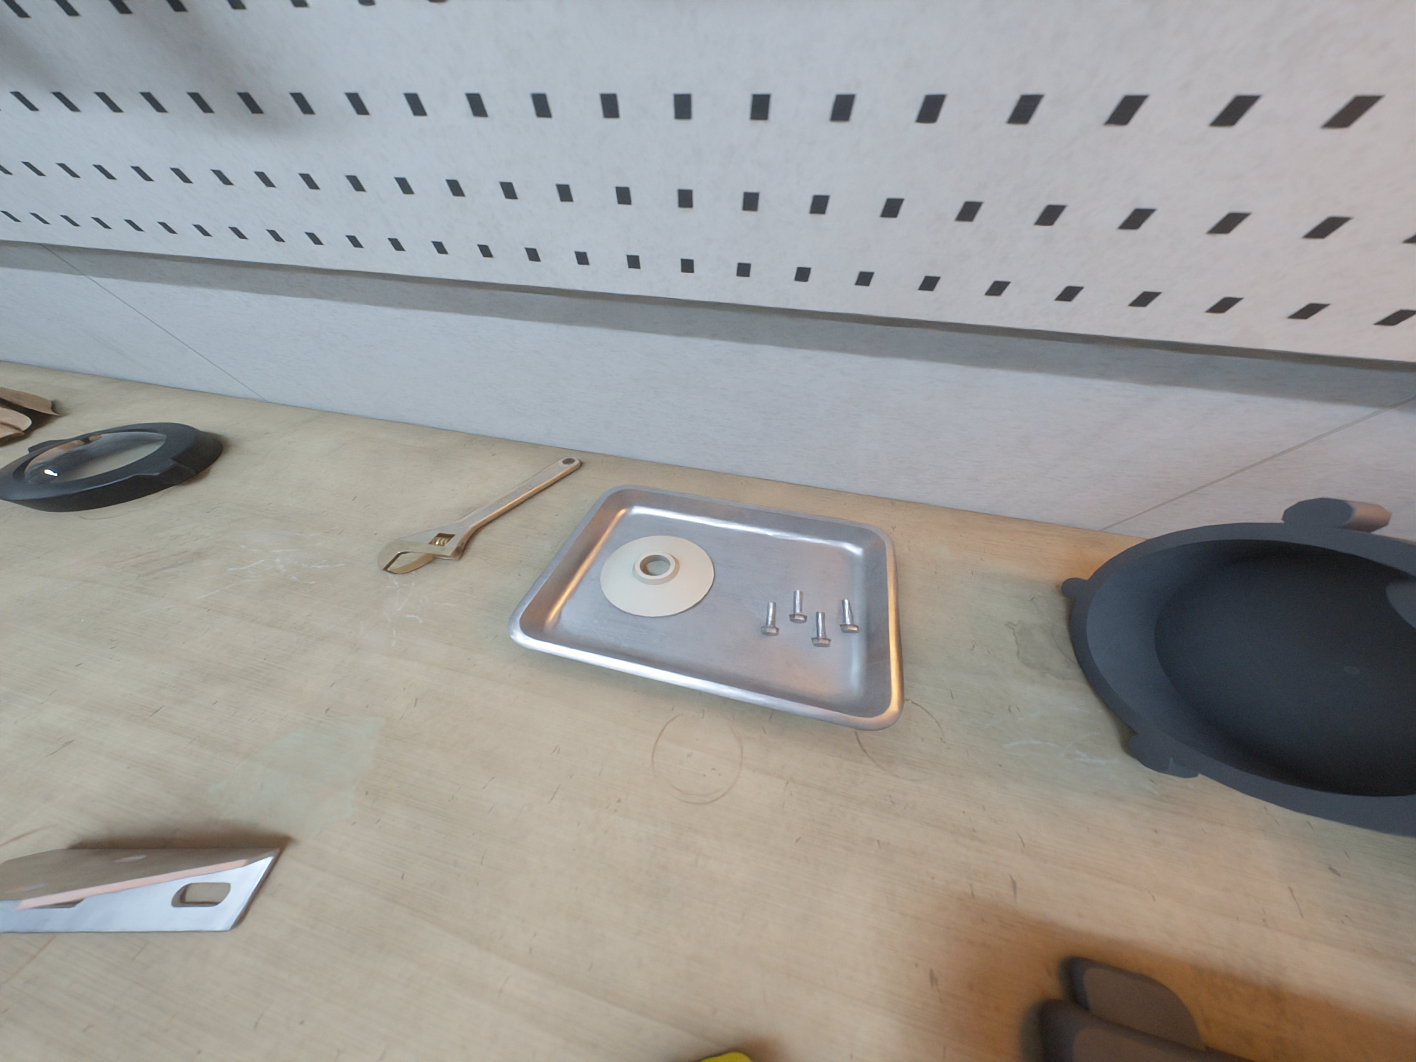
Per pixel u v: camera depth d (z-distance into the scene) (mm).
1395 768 175
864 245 201
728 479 444
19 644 290
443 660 286
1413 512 295
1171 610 281
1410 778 170
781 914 195
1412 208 149
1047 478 350
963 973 182
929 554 368
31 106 234
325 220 259
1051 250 186
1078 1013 167
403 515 394
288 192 247
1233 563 253
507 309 315
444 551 344
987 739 254
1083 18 129
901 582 344
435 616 312
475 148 202
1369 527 180
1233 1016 174
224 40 185
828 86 155
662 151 185
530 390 403
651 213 210
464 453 473
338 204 246
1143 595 288
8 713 256
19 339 565
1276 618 227
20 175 281
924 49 141
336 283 331
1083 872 208
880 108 157
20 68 216
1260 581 238
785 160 178
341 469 447
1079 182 163
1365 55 123
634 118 177
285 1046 165
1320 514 190
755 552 362
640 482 438
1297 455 274
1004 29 134
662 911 195
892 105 155
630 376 352
